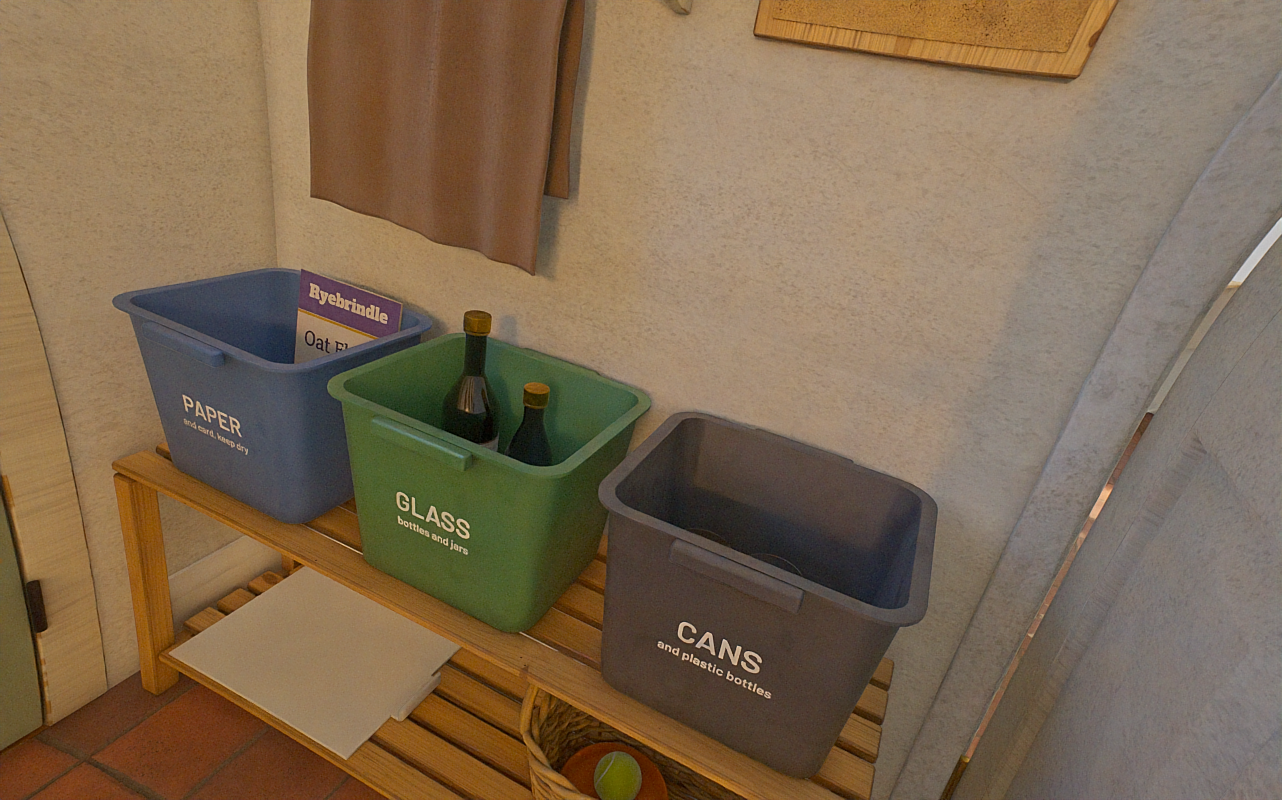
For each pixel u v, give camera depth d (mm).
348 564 894
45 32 848
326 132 923
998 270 731
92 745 1094
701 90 797
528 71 781
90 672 1128
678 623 698
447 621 834
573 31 775
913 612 601
